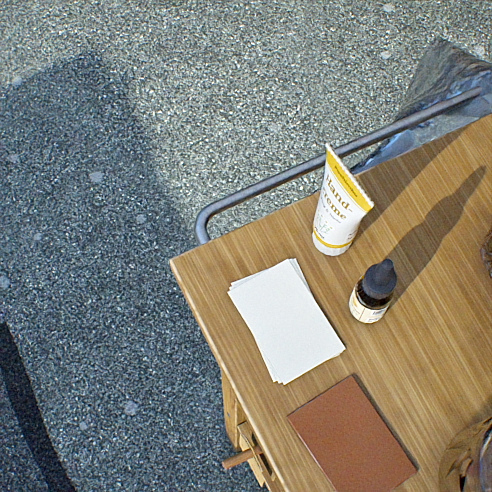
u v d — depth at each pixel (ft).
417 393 2.084
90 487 4.526
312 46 5.541
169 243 5.036
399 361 2.113
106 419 4.662
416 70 5.486
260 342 2.120
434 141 2.335
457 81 5.462
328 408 2.060
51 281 4.946
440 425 2.055
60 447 4.602
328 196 1.982
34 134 5.292
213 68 5.471
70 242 5.034
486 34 5.607
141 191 5.154
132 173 5.197
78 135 5.290
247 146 5.268
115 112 5.350
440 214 2.256
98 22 5.603
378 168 2.302
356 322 2.148
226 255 2.209
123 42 5.543
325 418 2.051
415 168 2.304
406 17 5.641
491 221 2.251
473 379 2.097
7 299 4.903
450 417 2.062
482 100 5.413
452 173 2.300
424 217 2.252
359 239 2.228
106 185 5.167
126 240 5.041
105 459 4.583
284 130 5.311
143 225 5.076
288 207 2.259
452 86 5.447
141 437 4.629
